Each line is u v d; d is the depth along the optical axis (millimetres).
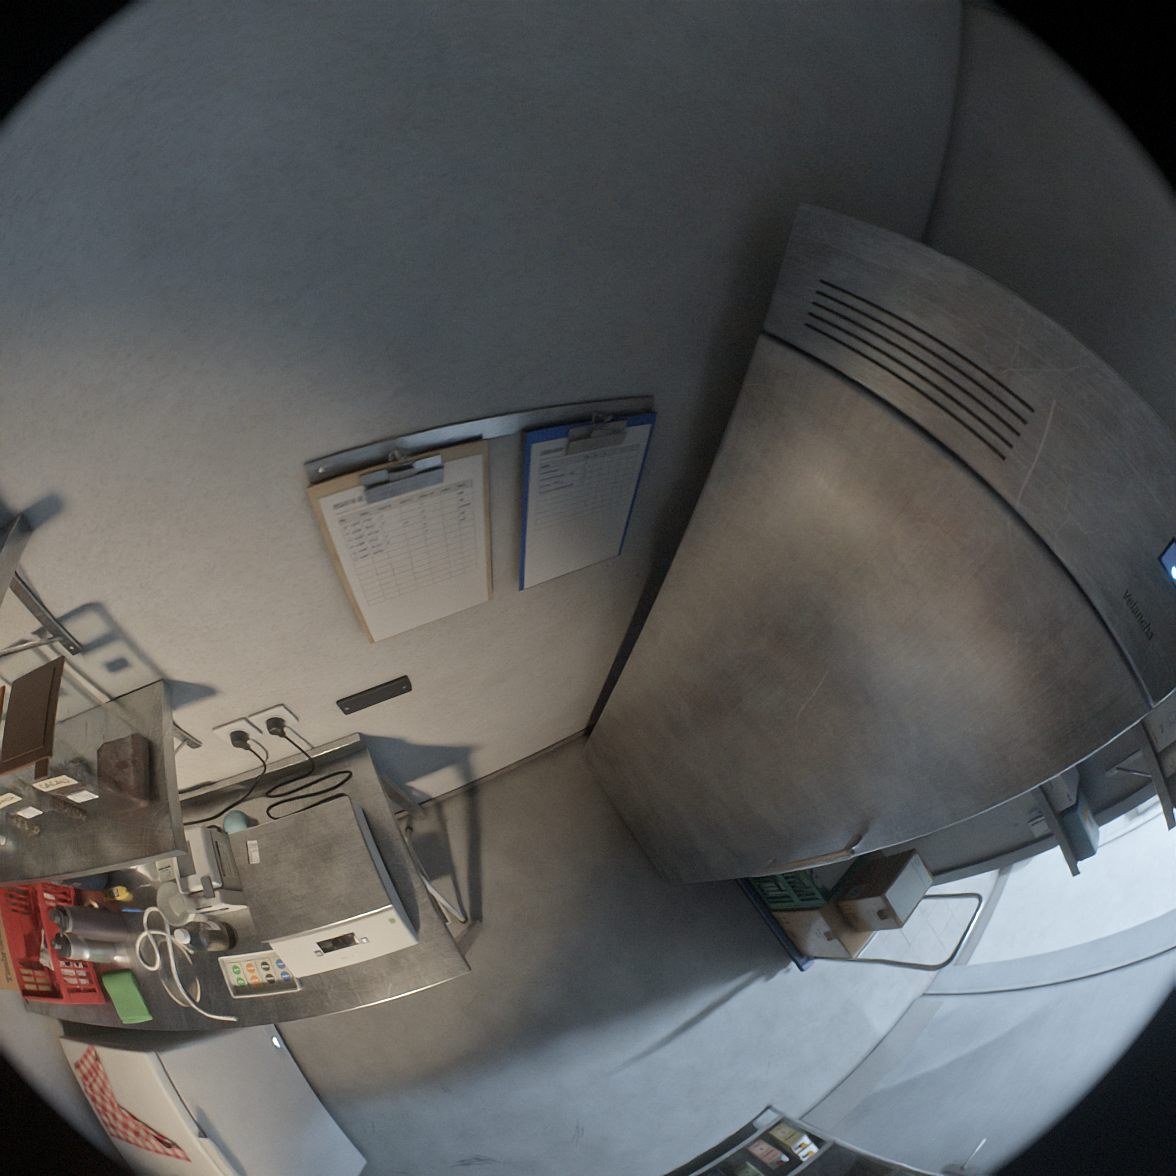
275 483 393
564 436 553
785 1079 741
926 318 265
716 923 1341
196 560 386
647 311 473
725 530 661
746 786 800
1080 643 196
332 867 615
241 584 451
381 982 546
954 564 336
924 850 1005
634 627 1231
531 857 1507
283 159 161
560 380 499
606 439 585
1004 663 292
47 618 255
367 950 557
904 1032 699
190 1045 322
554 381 496
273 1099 376
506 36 134
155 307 187
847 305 339
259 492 388
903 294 273
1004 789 288
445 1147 506
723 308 518
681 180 330
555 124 236
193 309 215
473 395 456
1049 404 180
